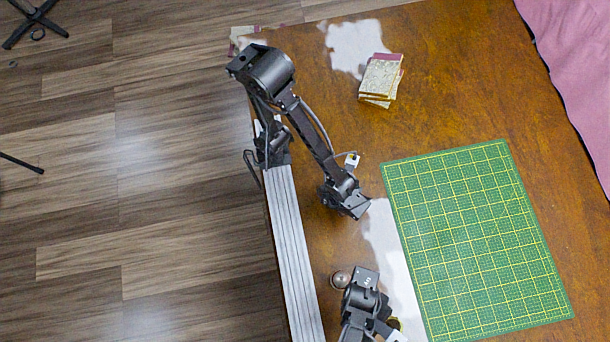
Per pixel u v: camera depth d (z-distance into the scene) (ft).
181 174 6.999
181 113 7.405
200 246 6.561
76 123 7.436
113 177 7.038
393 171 4.337
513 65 4.722
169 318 6.204
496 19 4.952
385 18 5.027
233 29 7.632
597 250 3.971
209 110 7.399
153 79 7.682
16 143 7.353
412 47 4.866
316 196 4.291
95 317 6.255
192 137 7.230
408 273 3.983
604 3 3.721
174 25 8.093
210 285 6.345
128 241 6.641
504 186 4.226
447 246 4.045
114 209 6.839
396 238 4.104
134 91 7.611
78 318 6.261
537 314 3.792
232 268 6.419
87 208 6.866
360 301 2.706
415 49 4.854
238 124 7.276
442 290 3.906
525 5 4.820
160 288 6.363
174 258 6.513
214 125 7.291
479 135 4.442
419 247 4.054
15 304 6.373
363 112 4.600
